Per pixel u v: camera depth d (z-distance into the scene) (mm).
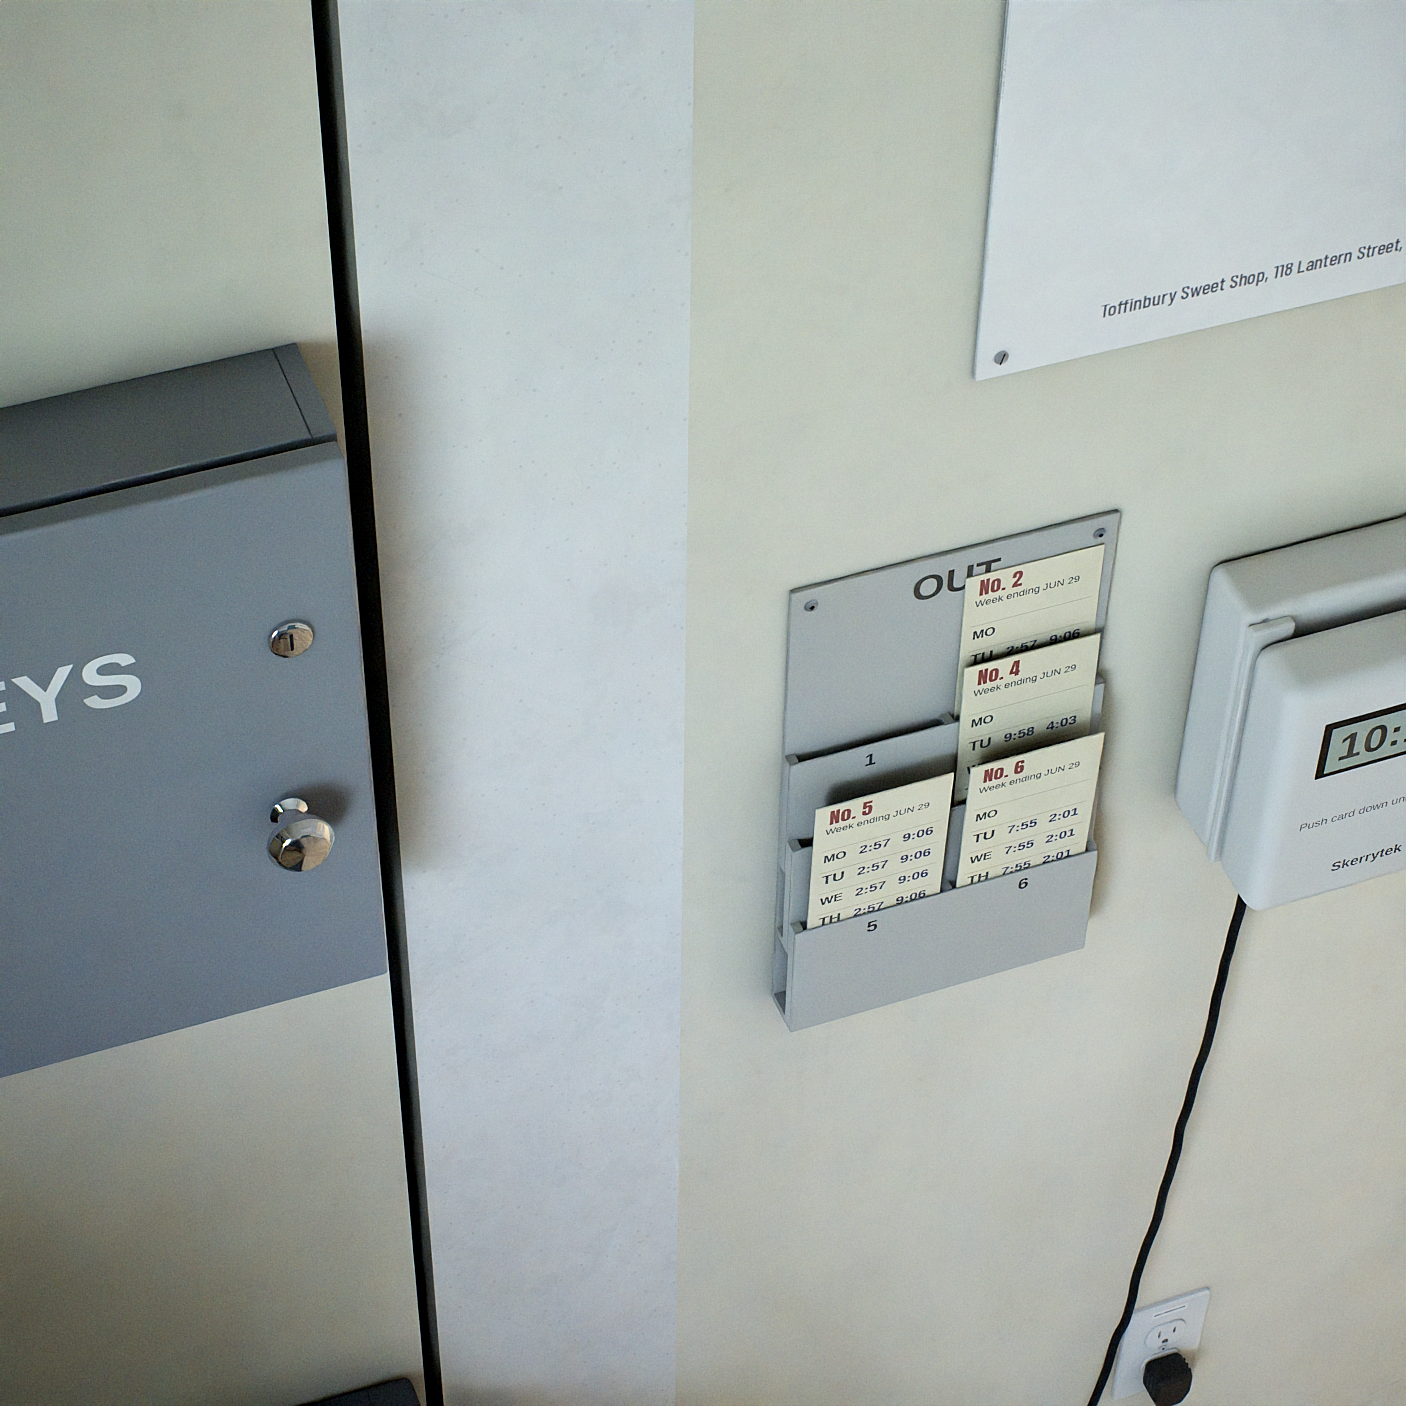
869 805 1854
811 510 1725
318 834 1577
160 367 1504
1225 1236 2398
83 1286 1943
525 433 1615
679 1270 2163
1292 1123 2325
